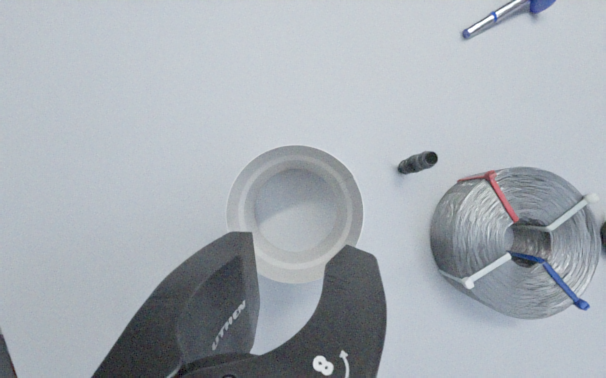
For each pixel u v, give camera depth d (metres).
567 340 0.280
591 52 0.296
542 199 0.240
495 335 0.279
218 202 0.278
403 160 0.276
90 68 0.281
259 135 0.282
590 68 0.295
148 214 0.275
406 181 0.284
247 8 0.288
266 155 0.192
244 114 0.283
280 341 0.273
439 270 0.274
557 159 0.289
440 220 0.264
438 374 0.275
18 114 0.277
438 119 0.288
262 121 0.283
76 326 0.268
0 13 0.281
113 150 0.278
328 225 0.280
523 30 0.295
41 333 0.267
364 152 0.284
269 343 0.272
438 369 0.275
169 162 0.278
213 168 0.279
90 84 0.280
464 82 0.291
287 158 0.222
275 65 0.286
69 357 0.267
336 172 0.219
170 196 0.277
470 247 0.236
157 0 0.286
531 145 0.289
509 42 0.294
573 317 0.282
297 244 0.278
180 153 0.279
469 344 0.278
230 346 0.136
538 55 0.294
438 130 0.287
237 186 0.193
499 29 0.295
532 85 0.292
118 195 0.276
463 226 0.237
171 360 0.078
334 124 0.285
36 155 0.275
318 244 0.278
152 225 0.275
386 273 0.279
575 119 0.292
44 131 0.277
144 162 0.278
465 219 0.237
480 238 0.237
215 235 0.276
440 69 0.291
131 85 0.281
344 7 0.291
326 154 0.188
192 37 0.285
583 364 0.280
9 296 0.268
